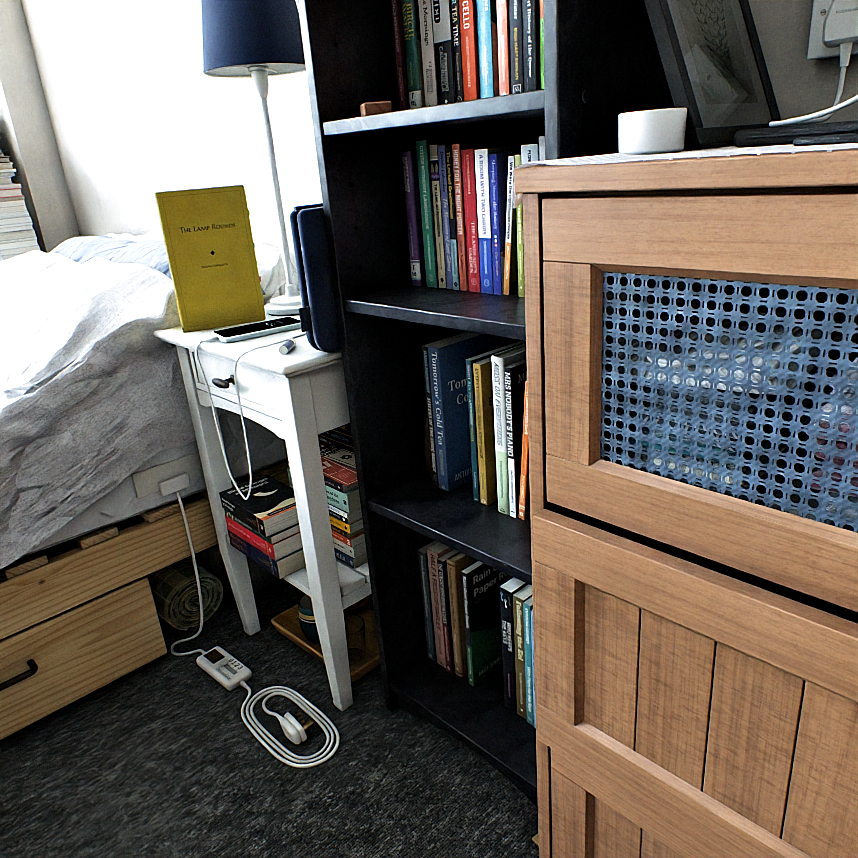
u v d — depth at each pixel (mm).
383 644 1269
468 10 890
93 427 1279
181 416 1394
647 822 736
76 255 1991
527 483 1036
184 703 1391
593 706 720
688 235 511
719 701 602
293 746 1268
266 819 1130
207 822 1133
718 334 526
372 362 1105
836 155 423
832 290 460
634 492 617
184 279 1274
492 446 1090
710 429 571
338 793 1166
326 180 977
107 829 1135
